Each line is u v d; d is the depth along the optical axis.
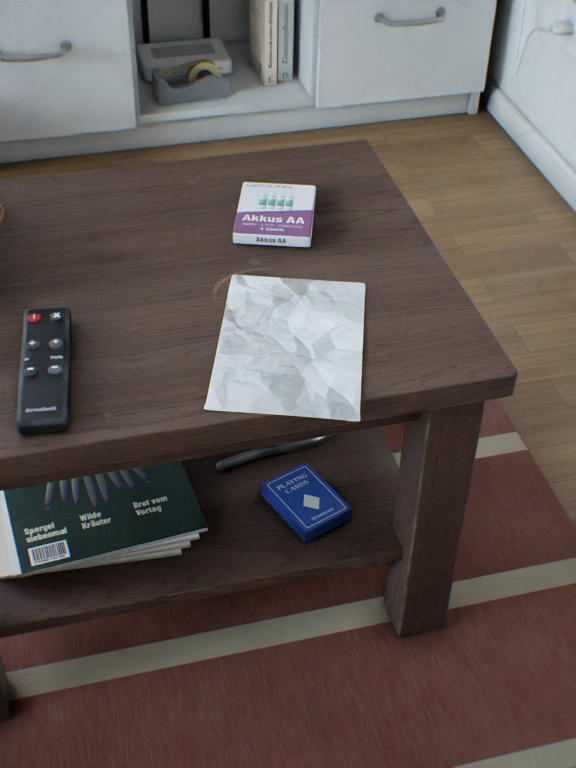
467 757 1.200
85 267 1.169
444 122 2.341
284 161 1.349
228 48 2.425
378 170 1.336
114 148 2.220
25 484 1.030
